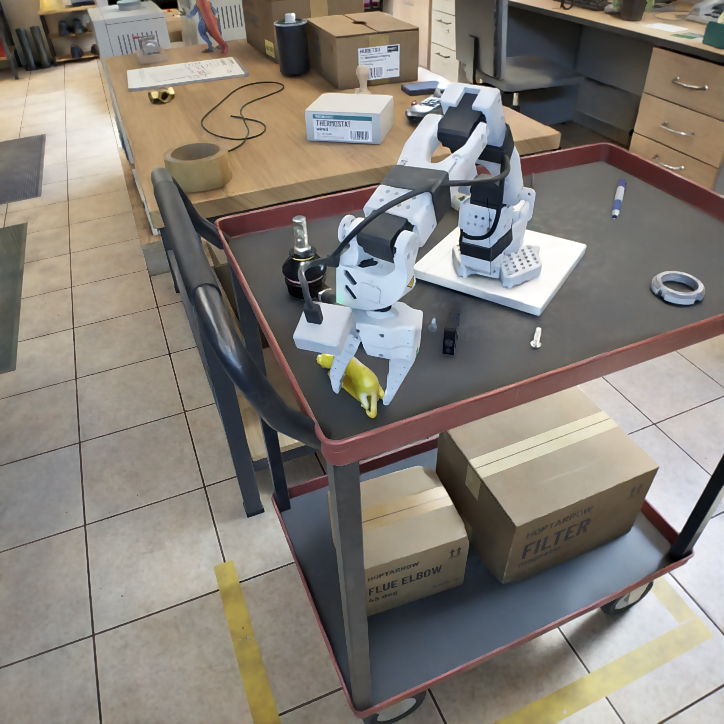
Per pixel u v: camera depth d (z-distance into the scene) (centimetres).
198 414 171.2
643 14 238.4
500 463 103.1
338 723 106.9
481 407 53.9
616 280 72.0
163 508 145.8
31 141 366.9
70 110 417.7
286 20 138.0
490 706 108.2
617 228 82.4
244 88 138.5
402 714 107.5
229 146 107.8
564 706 107.5
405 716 106.2
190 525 141.8
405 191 46.6
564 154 98.3
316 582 108.6
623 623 119.3
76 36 549.8
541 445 106.0
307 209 86.2
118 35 243.6
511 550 97.7
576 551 109.0
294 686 112.3
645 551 110.7
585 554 110.9
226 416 121.2
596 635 117.6
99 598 127.5
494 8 245.5
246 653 117.4
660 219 84.2
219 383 115.5
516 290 68.1
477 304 69.0
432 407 56.1
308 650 117.6
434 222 47.4
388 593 100.1
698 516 99.9
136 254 246.5
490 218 62.1
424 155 49.6
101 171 321.6
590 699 108.2
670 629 117.7
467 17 268.9
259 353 94.6
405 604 104.6
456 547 97.9
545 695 109.2
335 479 53.0
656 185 93.0
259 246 81.6
